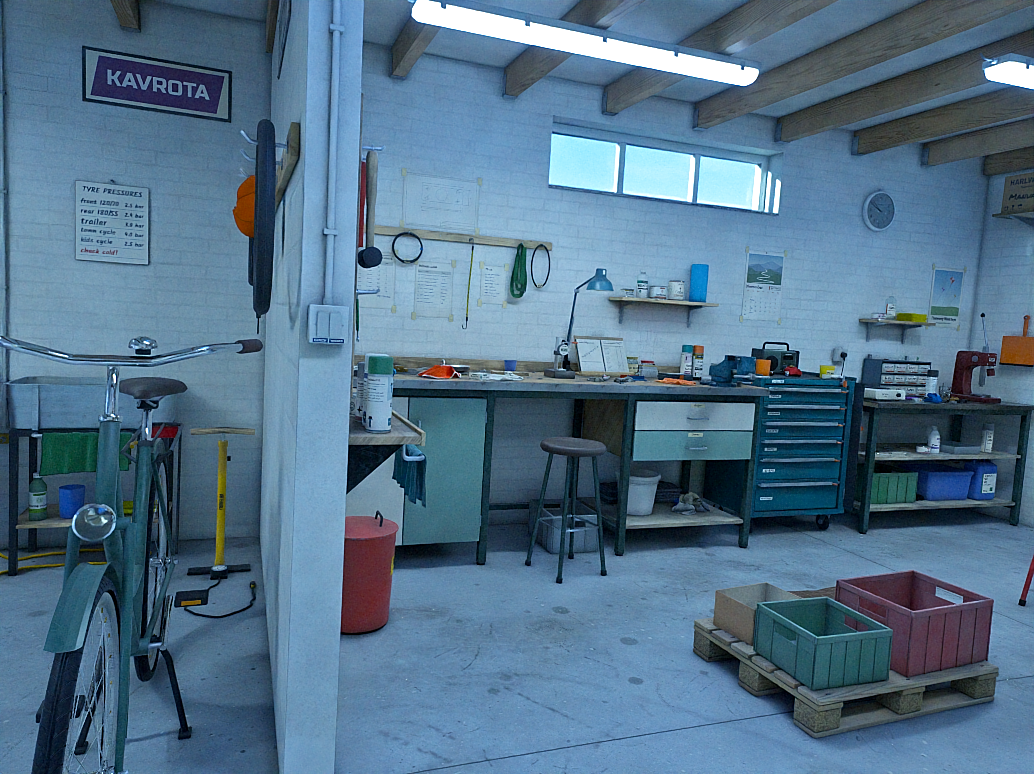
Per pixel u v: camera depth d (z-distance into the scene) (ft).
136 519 6.547
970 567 13.252
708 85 13.569
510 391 11.632
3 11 10.677
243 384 12.277
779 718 7.662
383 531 9.060
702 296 14.639
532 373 13.528
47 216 11.096
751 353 15.323
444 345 13.401
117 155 11.325
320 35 5.403
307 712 5.881
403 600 10.149
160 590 7.192
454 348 13.472
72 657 3.742
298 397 5.607
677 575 11.827
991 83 12.786
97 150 11.230
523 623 9.616
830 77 11.418
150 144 11.461
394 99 12.655
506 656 8.659
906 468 16.513
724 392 12.855
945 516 16.997
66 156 11.103
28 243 11.049
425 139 12.906
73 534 4.575
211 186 11.811
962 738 7.532
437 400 11.186
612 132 14.621
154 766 6.316
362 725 7.073
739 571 12.213
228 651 8.414
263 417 12.341
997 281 17.326
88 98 11.109
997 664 9.319
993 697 8.349
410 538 11.261
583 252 14.169
